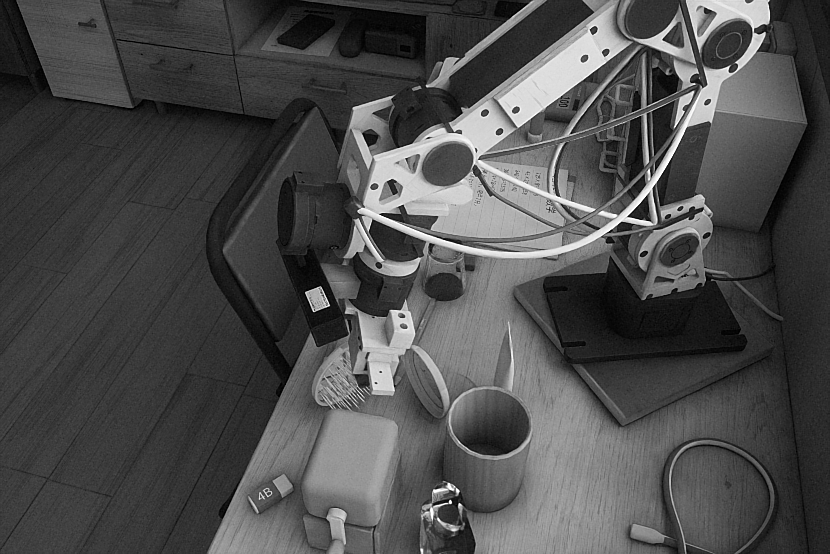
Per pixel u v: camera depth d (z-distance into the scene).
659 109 0.643
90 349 1.769
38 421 1.625
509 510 0.715
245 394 1.680
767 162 0.927
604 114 1.206
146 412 1.644
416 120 0.575
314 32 2.231
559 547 0.689
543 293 0.894
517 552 0.686
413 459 0.754
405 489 0.730
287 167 1.022
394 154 0.555
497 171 0.635
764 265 0.959
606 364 0.818
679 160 0.651
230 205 0.907
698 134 0.635
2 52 2.410
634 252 0.742
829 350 0.732
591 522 0.707
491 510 0.710
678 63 0.580
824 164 0.845
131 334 1.803
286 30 2.273
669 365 0.818
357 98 2.172
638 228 0.727
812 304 0.801
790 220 0.929
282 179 1.009
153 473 1.537
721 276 0.944
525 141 1.150
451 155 0.566
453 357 0.848
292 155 1.036
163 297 1.891
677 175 0.664
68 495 1.501
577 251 0.975
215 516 1.471
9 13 2.320
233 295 0.907
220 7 2.074
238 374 1.720
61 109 2.501
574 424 0.785
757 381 0.827
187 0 2.085
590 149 1.137
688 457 0.758
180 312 1.855
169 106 2.519
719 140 0.922
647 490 0.731
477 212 1.023
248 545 0.688
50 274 1.946
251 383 1.702
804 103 0.961
